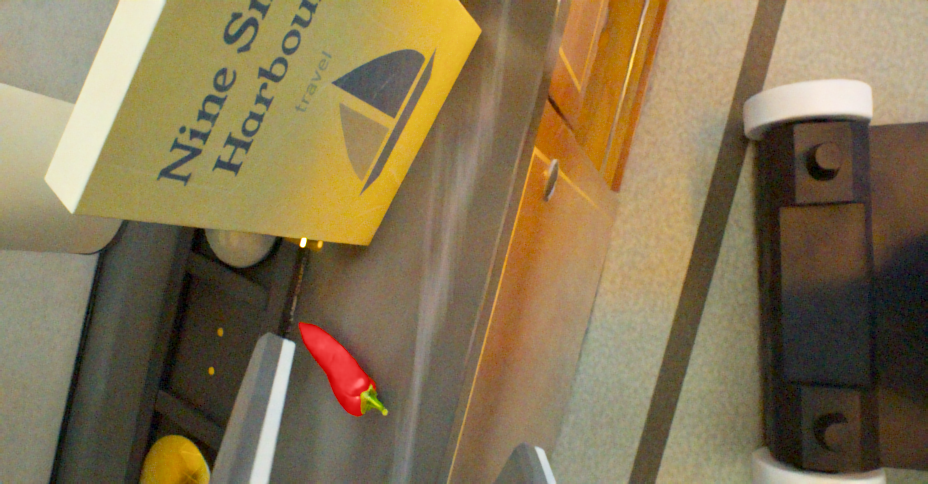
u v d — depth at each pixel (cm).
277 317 44.8
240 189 29.3
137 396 51.8
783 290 92.1
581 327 104.2
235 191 29.0
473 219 41.2
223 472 10.4
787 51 110.5
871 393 87.3
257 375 12.9
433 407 41.6
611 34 109.9
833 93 90.3
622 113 108.5
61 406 53.3
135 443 49.5
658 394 116.0
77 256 51.1
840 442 83.4
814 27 109.1
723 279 112.8
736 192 112.6
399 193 43.4
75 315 52.3
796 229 91.8
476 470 57.1
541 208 54.5
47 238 29.9
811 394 88.2
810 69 109.0
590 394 120.7
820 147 86.1
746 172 112.2
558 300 75.3
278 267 45.0
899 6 104.3
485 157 41.1
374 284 43.8
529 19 40.5
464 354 41.0
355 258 44.5
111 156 22.3
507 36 41.0
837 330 89.2
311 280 45.8
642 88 107.5
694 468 113.0
